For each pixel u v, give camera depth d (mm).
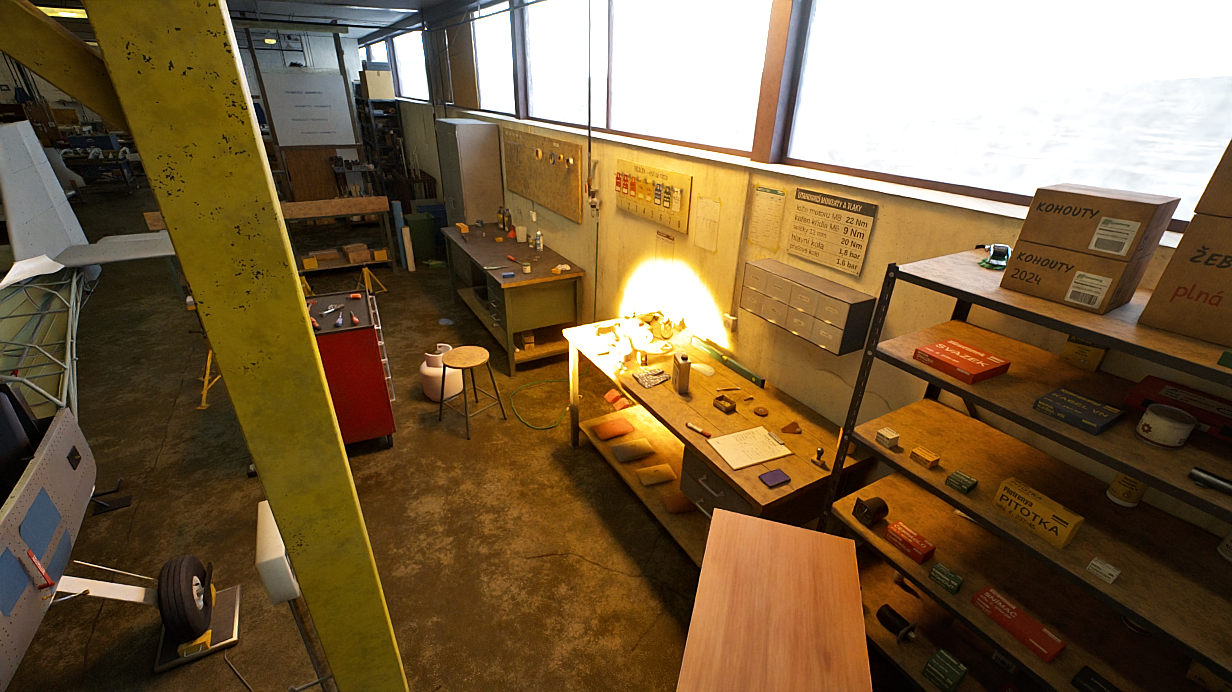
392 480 3383
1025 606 1617
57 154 7591
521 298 4376
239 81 459
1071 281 1281
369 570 738
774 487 2075
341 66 9015
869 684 1223
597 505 3224
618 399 4296
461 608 2574
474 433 3854
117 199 10659
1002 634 1532
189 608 2222
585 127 4459
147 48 423
